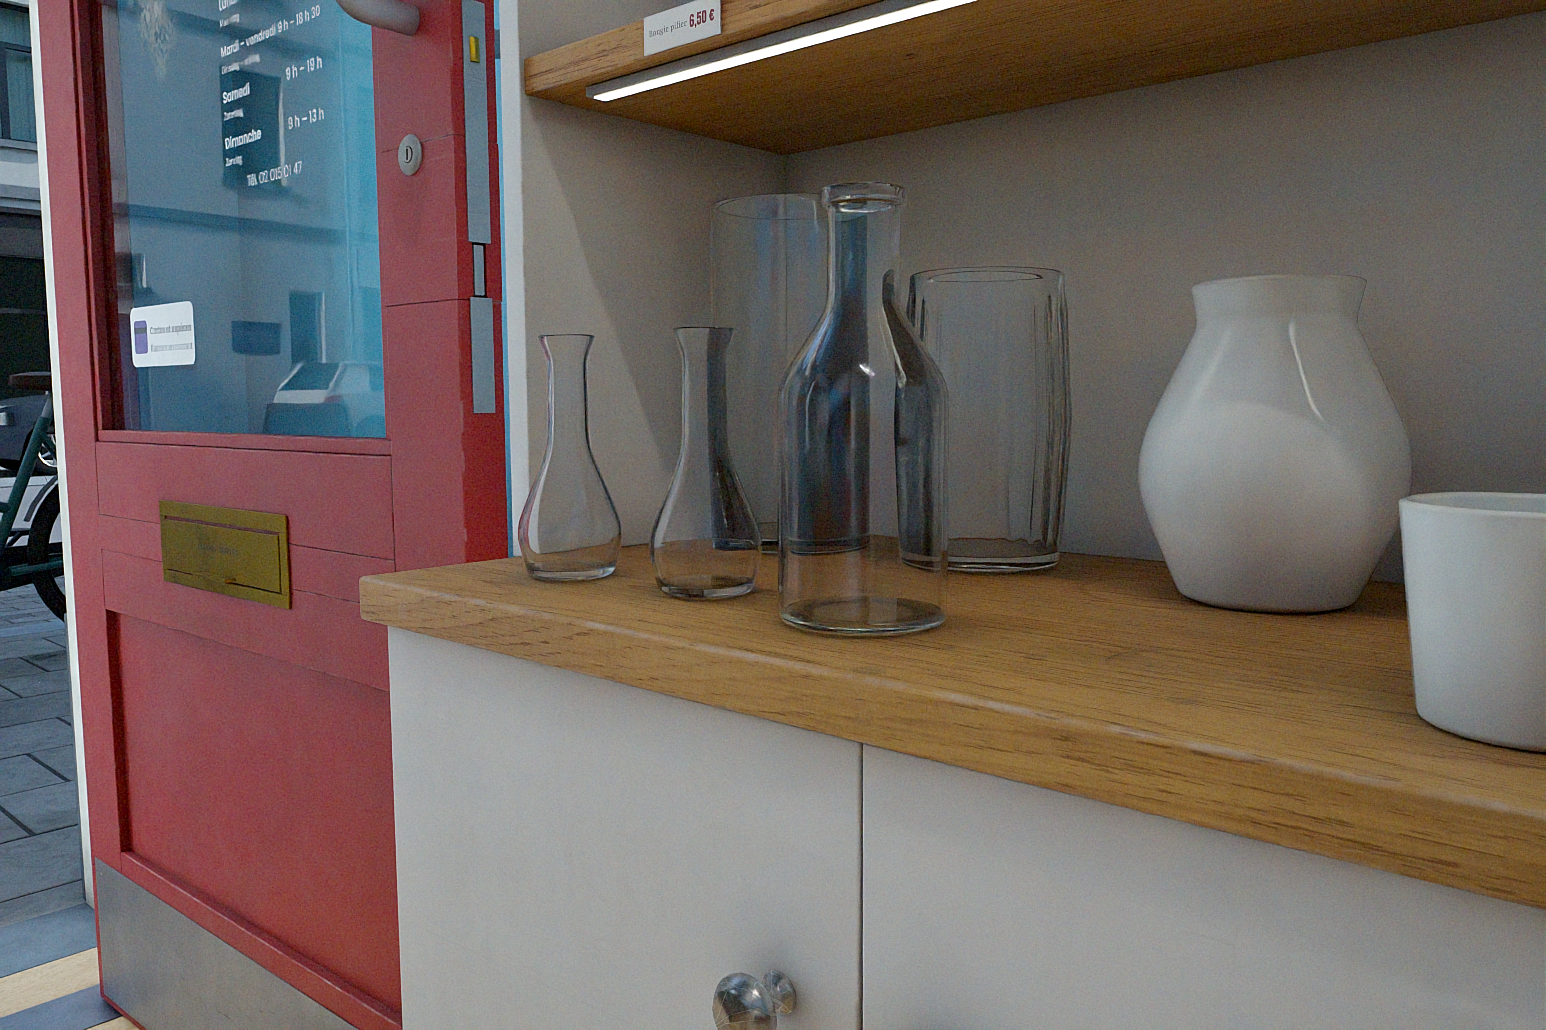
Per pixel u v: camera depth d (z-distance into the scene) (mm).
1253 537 563
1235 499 561
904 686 444
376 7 923
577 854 615
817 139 907
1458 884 319
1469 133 636
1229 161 725
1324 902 358
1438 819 321
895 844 470
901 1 581
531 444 790
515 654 614
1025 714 408
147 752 1470
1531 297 623
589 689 598
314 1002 1201
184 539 1312
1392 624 555
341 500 1091
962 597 636
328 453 1106
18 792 2500
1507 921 325
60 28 1444
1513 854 310
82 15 1420
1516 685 351
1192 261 745
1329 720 391
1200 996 388
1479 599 355
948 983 458
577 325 814
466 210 949
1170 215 753
